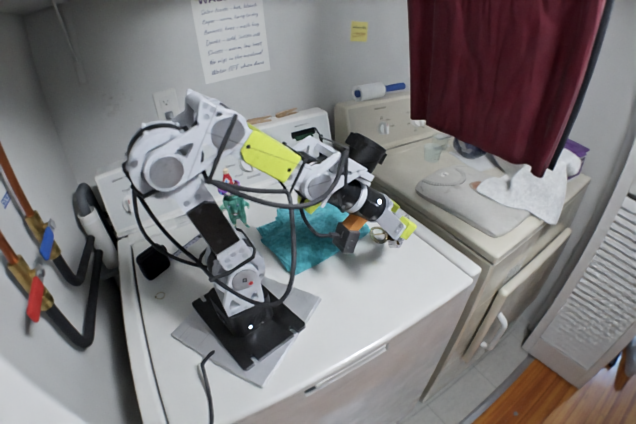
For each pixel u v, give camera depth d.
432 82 0.550
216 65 0.882
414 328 0.573
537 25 0.341
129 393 0.595
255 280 0.448
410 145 1.120
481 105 0.479
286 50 0.971
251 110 1.020
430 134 1.179
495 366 1.289
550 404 1.078
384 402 0.789
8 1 0.336
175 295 0.589
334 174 0.431
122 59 0.728
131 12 0.675
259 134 0.349
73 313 0.504
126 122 0.822
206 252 0.454
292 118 0.903
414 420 1.132
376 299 0.572
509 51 0.396
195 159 0.316
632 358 1.080
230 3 0.801
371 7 1.032
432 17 0.503
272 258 0.672
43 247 0.374
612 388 1.048
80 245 0.688
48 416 0.100
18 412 0.081
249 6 0.833
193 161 0.316
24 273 0.323
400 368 0.678
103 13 0.635
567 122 0.401
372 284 0.603
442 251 0.671
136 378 0.438
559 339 1.147
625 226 0.790
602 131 0.894
